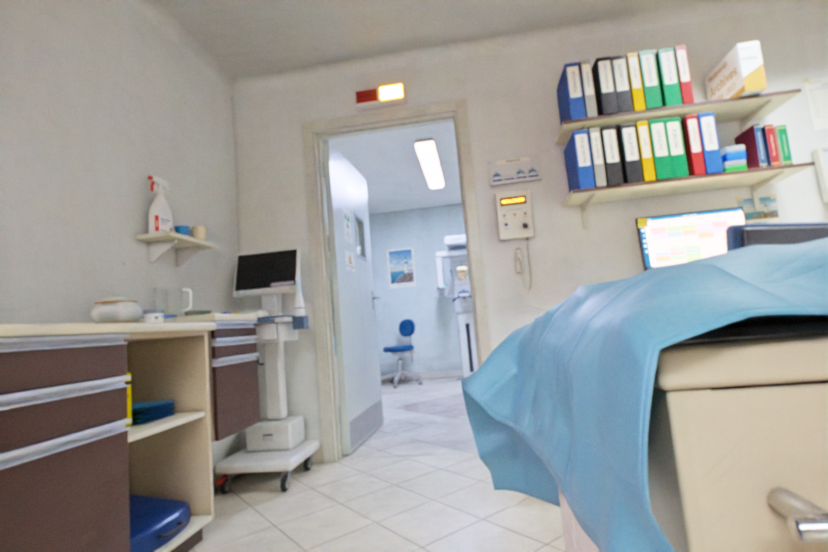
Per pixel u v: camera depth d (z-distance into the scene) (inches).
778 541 7.85
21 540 41.23
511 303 104.93
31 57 63.36
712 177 90.65
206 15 93.91
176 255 89.94
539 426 16.42
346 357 116.33
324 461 106.73
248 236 115.22
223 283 106.20
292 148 115.88
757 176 92.82
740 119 100.93
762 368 7.99
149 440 72.75
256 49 106.30
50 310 62.43
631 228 102.94
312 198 113.29
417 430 132.03
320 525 72.26
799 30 102.10
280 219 114.50
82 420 48.66
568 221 104.95
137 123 83.01
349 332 120.78
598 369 10.03
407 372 238.04
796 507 7.25
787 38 102.28
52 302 62.85
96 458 49.91
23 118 61.31
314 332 110.56
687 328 7.63
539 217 105.92
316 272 111.35
